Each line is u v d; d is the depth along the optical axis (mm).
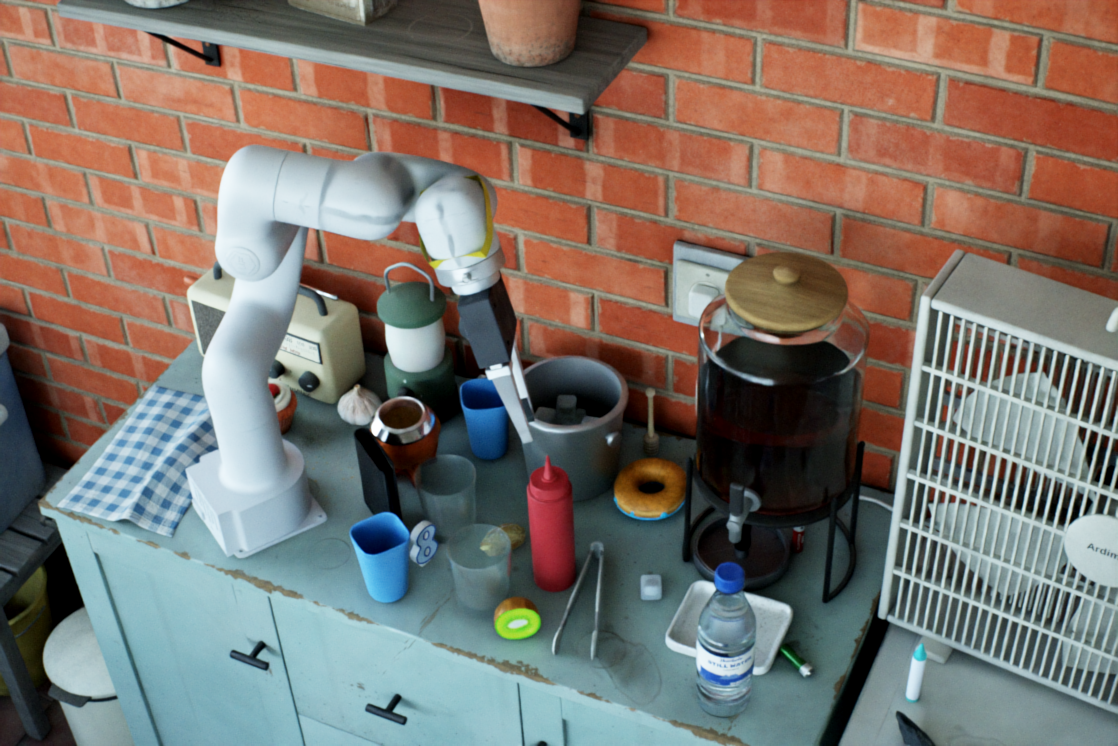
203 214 2371
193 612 2196
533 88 1748
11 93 2394
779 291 1761
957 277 1671
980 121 1739
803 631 1945
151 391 2335
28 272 2649
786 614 1960
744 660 1787
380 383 2331
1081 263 1792
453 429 2250
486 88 1772
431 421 2119
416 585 2028
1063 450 1694
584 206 2055
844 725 2075
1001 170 1765
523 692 1958
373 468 2019
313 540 2095
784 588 2000
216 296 2283
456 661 1957
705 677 1813
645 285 2092
